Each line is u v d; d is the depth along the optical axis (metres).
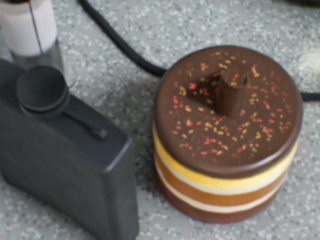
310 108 0.478
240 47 0.411
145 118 0.474
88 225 0.419
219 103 0.384
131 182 0.359
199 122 0.386
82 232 0.434
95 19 0.512
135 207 0.391
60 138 0.330
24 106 0.327
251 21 0.514
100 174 0.324
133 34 0.509
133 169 0.351
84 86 0.487
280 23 0.513
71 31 0.510
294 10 0.520
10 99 0.339
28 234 0.434
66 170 0.361
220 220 0.429
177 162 0.383
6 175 0.433
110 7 0.521
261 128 0.384
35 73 0.328
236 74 0.402
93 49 0.502
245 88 0.368
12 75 0.346
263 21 0.514
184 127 0.385
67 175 0.367
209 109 0.390
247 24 0.513
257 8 0.520
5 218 0.439
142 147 0.464
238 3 0.523
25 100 0.322
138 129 0.470
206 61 0.406
